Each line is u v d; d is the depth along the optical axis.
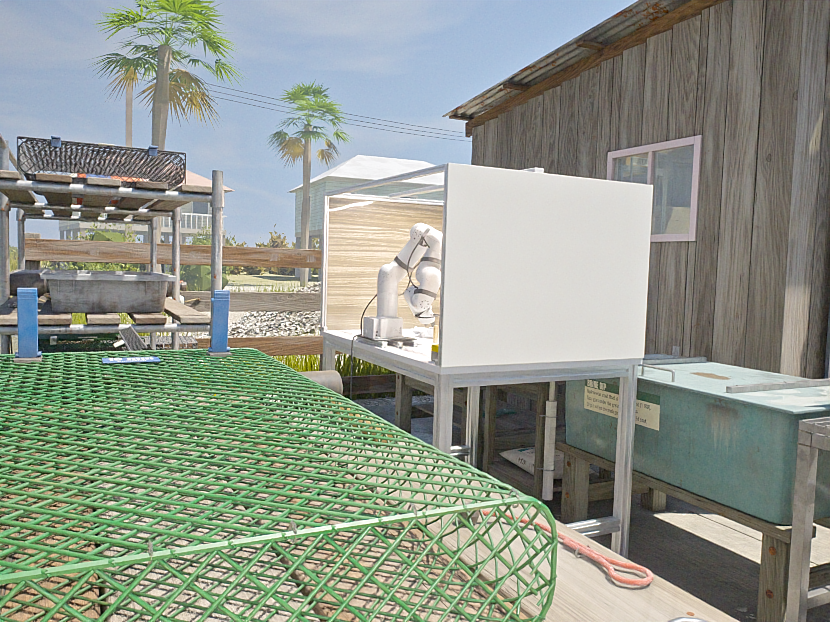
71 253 4.387
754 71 3.307
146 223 3.800
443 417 2.140
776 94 3.205
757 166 3.294
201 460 0.522
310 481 0.789
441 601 0.518
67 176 1.925
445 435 2.160
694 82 3.626
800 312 3.230
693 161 3.620
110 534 0.622
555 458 3.465
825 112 3.206
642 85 3.958
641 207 2.433
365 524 0.407
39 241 4.302
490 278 2.164
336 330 3.124
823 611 2.335
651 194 2.451
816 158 3.201
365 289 3.198
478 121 5.599
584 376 2.390
